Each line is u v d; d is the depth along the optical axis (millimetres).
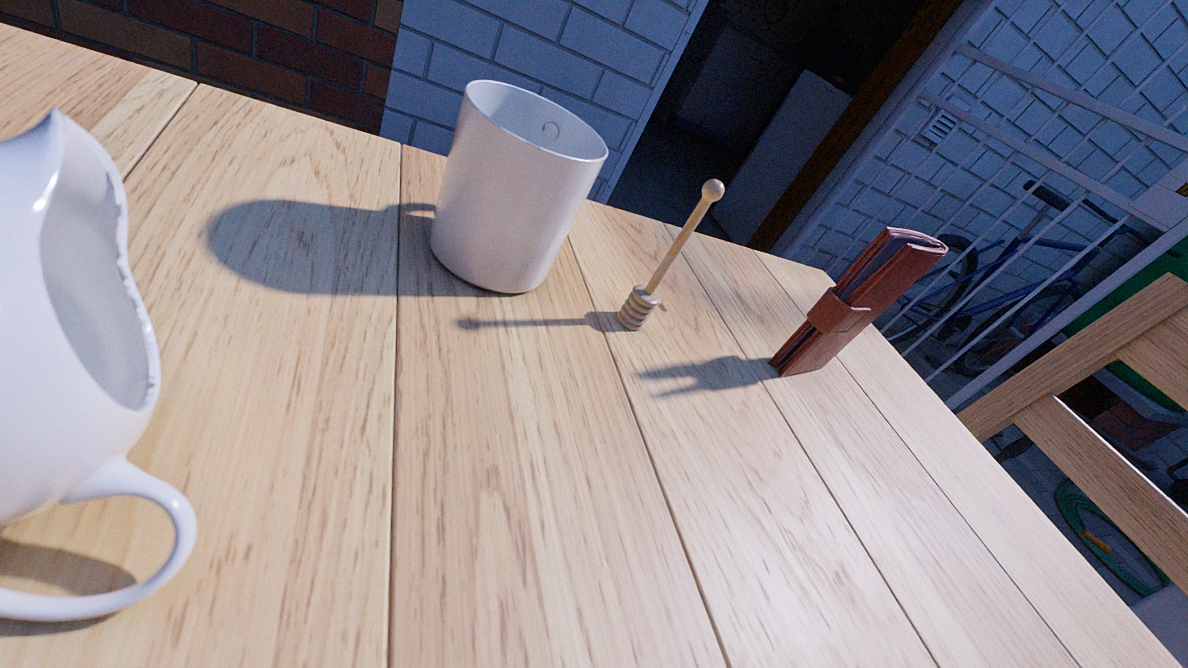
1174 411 2610
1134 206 1198
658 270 315
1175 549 476
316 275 248
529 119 308
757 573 234
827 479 312
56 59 280
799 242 2066
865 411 400
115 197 145
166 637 133
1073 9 1676
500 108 297
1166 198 1153
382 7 1187
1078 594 342
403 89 1321
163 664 129
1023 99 1440
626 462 249
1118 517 511
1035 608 310
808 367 392
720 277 467
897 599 263
